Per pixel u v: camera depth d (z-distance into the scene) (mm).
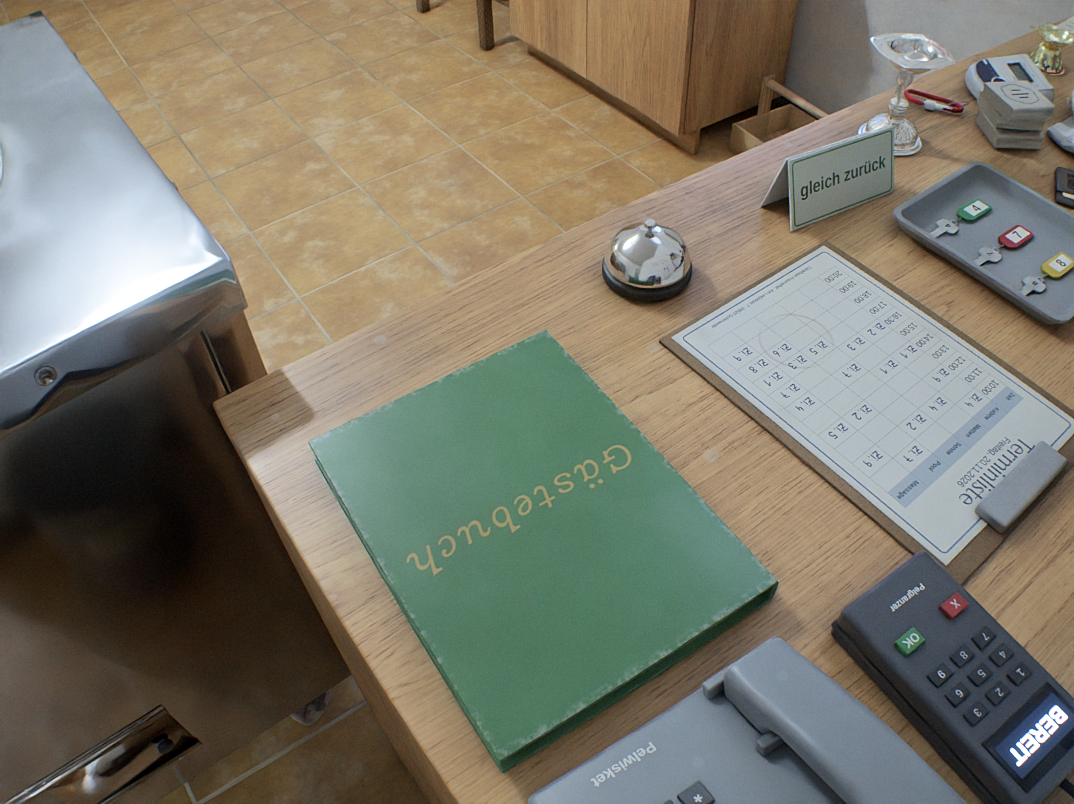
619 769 483
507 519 596
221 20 2966
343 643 755
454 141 2341
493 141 2335
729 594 555
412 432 648
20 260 683
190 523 828
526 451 635
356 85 2574
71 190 750
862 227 850
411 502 606
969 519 614
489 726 499
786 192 871
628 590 559
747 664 492
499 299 782
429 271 1973
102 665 864
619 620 545
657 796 465
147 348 669
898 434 668
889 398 693
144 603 852
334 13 2950
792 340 738
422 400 669
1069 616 562
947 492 630
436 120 2417
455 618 547
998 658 506
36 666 798
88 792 977
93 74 2738
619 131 2361
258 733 1161
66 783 937
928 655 512
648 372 721
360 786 1217
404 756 964
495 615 548
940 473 642
